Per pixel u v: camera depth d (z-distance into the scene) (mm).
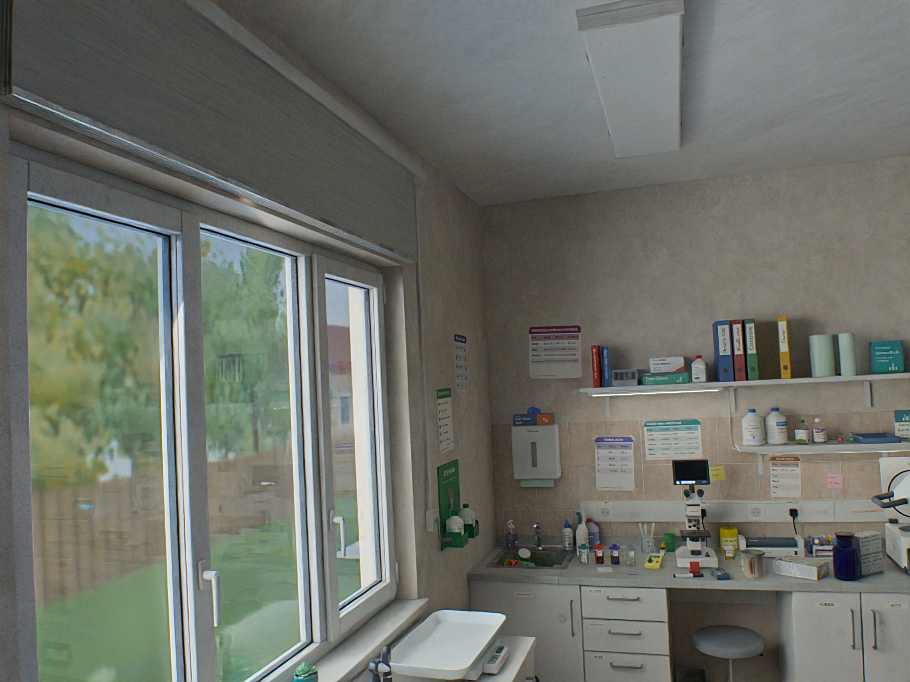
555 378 3948
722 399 3669
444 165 3312
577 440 3889
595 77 2252
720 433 3658
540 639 3322
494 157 3228
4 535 1090
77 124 1241
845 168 3520
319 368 2291
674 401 3744
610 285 3872
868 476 3431
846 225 3511
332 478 2320
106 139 1320
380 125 2724
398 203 2714
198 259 1757
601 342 3876
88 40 1252
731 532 3499
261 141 1801
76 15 1227
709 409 3687
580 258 3929
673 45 2042
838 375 3472
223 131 1644
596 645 3240
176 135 1480
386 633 2414
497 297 4070
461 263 3679
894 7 1966
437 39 2078
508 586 3380
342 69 2245
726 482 3639
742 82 2482
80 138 1291
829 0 1923
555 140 3031
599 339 3880
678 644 3688
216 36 1635
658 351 3780
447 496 3196
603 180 3693
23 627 1186
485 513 3820
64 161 1366
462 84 2409
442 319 3315
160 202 1632
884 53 2269
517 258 4042
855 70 2401
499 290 4068
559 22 2008
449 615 2707
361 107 2559
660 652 3149
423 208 3153
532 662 2592
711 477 3659
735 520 3584
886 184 3458
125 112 1337
